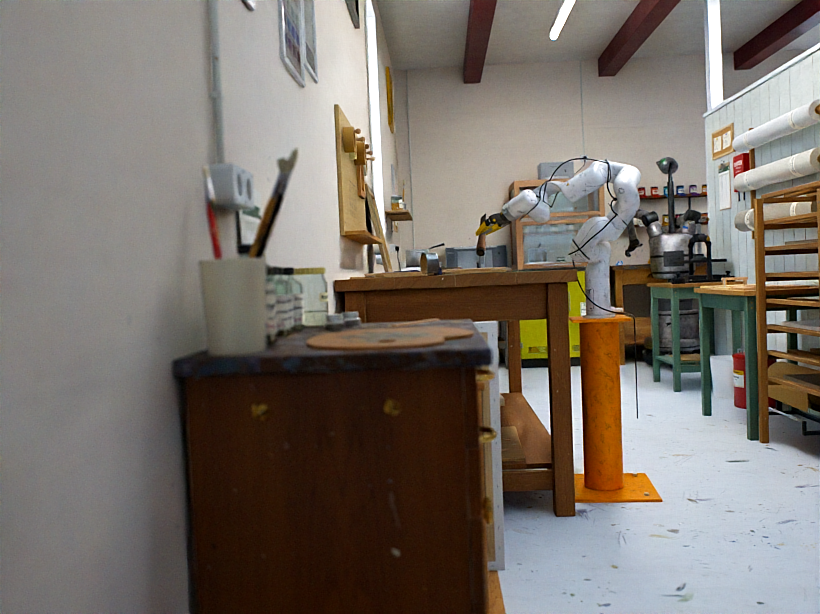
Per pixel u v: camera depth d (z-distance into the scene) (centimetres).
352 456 108.5
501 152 757.3
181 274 114.1
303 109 227.3
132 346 94.9
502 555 216.4
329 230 271.3
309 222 229.8
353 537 108.9
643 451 369.9
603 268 302.6
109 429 87.4
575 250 299.9
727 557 231.2
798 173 413.8
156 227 104.7
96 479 83.6
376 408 108.1
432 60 729.8
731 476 319.2
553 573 225.6
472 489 108.1
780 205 434.7
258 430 109.0
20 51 71.4
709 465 338.4
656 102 748.5
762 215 369.7
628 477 320.6
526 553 242.7
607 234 292.9
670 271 648.7
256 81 167.9
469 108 757.1
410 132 760.6
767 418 373.3
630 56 680.9
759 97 491.6
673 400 505.8
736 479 314.4
